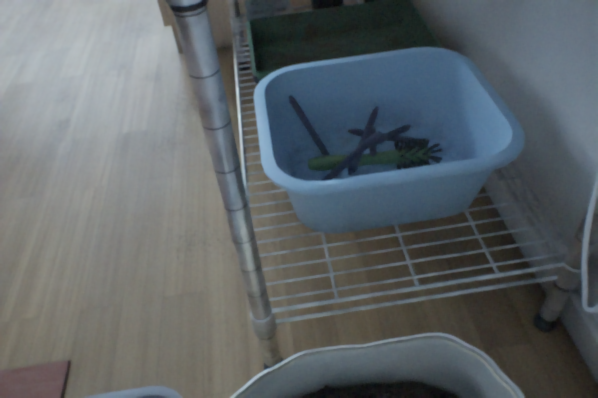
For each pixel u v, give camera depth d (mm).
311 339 772
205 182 1049
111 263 914
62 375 758
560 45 677
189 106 1256
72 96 1337
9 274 915
